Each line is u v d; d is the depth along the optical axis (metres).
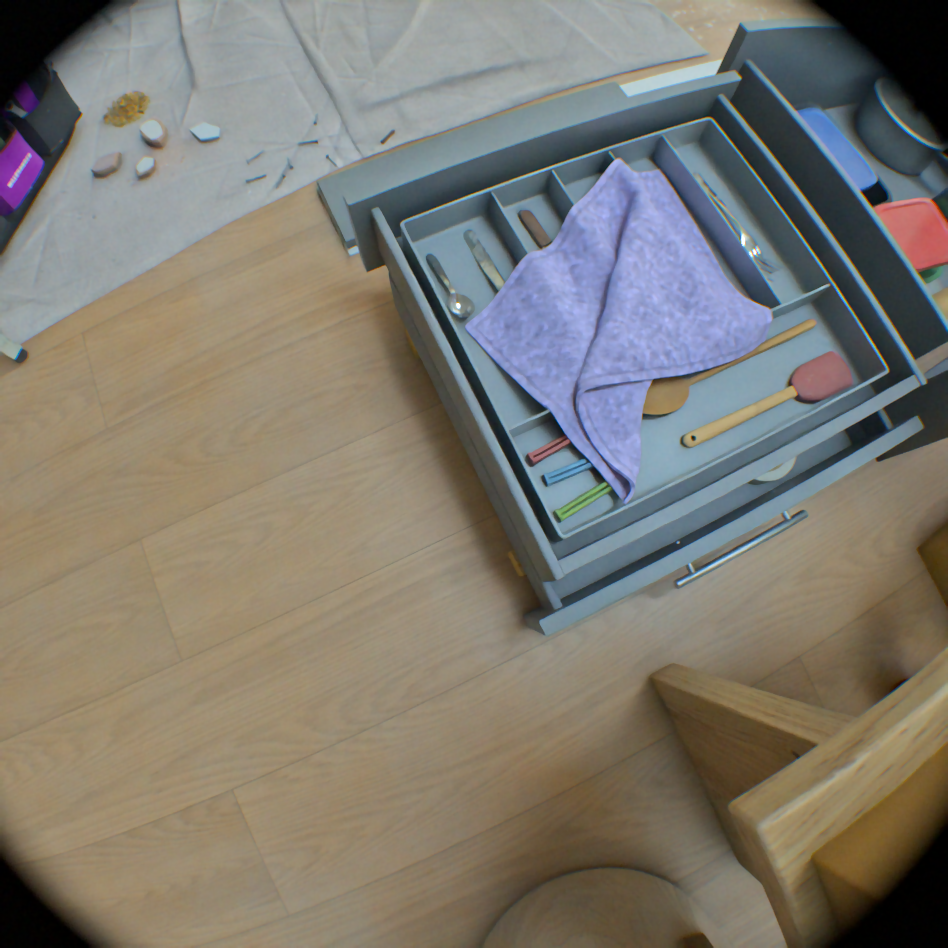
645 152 0.699
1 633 0.699
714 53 0.951
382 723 0.684
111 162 0.852
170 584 0.720
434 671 0.699
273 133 0.887
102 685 0.688
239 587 0.720
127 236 0.839
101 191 0.862
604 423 0.598
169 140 0.886
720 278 0.660
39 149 0.806
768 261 0.672
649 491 0.609
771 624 0.715
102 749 0.669
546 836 0.655
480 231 0.682
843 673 0.699
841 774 0.262
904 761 0.262
